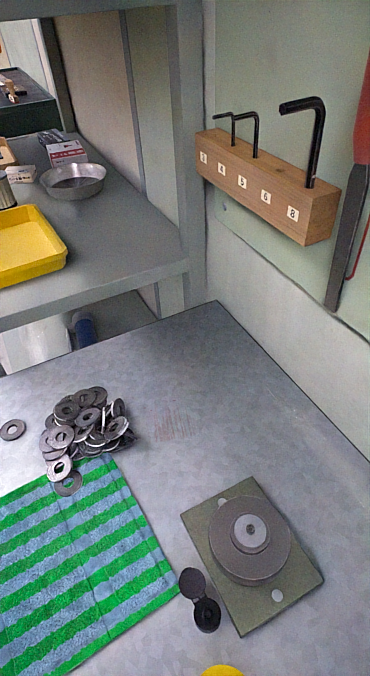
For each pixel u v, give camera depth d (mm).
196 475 500
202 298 792
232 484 489
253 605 388
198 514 453
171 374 622
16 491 490
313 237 388
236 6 403
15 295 655
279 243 481
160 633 385
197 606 384
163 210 851
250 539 391
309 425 545
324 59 333
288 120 395
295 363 591
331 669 360
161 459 518
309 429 540
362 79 309
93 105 1032
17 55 1783
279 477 493
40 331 1188
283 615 391
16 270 657
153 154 791
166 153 735
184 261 715
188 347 663
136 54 700
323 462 505
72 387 612
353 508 462
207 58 517
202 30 506
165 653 374
